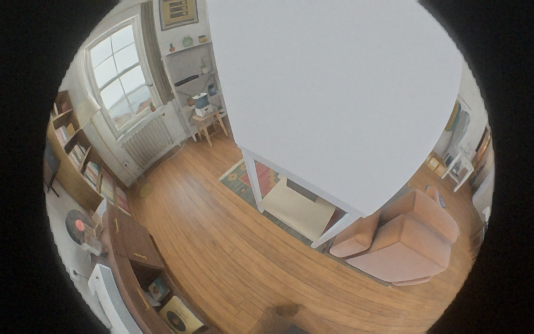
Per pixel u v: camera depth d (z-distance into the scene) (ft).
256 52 0.828
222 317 2.040
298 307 1.808
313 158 1.245
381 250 1.288
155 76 3.679
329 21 0.395
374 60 0.421
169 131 6.039
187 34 3.641
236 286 2.695
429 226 0.870
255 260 3.180
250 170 2.490
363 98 0.623
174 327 1.203
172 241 3.434
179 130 6.533
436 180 3.914
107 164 3.457
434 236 0.765
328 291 2.424
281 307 2.111
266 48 0.760
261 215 4.042
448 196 3.026
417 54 0.198
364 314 1.636
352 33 0.381
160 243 3.333
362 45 0.402
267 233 3.671
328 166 1.180
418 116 0.415
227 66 1.099
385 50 0.332
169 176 5.269
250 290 2.629
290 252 3.275
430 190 1.900
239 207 4.247
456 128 2.143
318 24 0.446
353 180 1.072
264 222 3.893
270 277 2.859
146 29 1.755
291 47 0.663
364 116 0.692
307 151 1.239
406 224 1.060
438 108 0.273
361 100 0.641
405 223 1.075
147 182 5.110
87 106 1.090
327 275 2.731
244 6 0.510
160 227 3.719
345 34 0.411
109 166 3.590
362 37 0.365
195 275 2.809
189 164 5.660
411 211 1.088
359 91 0.612
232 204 4.324
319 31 0.481
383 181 0.850
